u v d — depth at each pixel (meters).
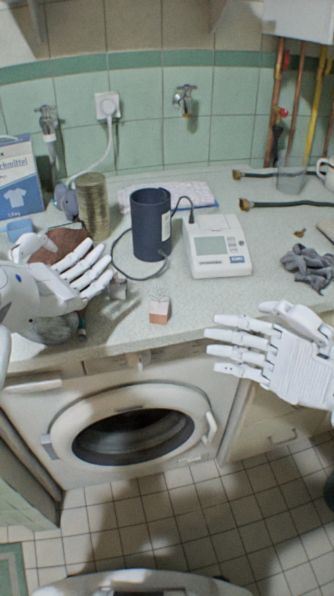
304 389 0.349
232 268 0.682
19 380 0.683
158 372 0.790
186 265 0.732
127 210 0.882
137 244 0.722
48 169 1.011
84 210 0.750
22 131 0.916
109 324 0.614
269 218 0.871
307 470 1.225
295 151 1.145
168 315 0.627
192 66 0.897
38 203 0.899
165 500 1.177
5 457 0.798
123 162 1.053
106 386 0.783
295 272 0.709
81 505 1.162
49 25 0.744
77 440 0.962
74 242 0.587
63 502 1.168
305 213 0.892
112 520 1.122
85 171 1.004
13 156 0.797
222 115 1.015
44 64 0.809
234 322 0.413
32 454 0.956
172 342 0.612
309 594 0.880
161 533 1.085
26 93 0.849
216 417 1.017
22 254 0.422
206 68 0.906
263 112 1.029
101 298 0.663
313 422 1.132
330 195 0.977
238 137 1.073
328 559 0.961
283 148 1.129
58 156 0.992
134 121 0.974
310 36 0.664
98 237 0.795
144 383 0.823
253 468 1.252
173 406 0.815
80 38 0.786
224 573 0.969
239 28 0.839
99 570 0.987
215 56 0.886
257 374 0.410
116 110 0.904
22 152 0.798
